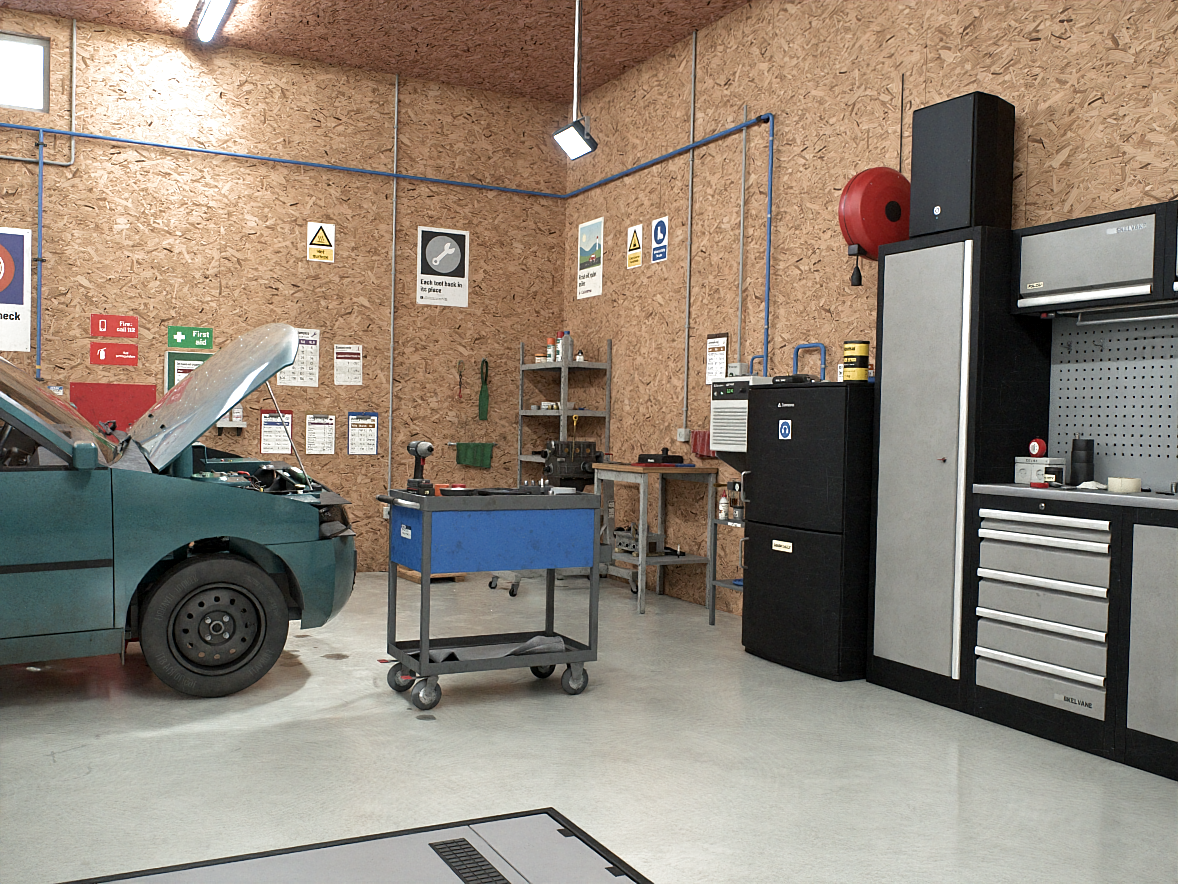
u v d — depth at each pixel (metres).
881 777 3.620
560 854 2.913
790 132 6.274
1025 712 4.200
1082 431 4.481
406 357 8.309
